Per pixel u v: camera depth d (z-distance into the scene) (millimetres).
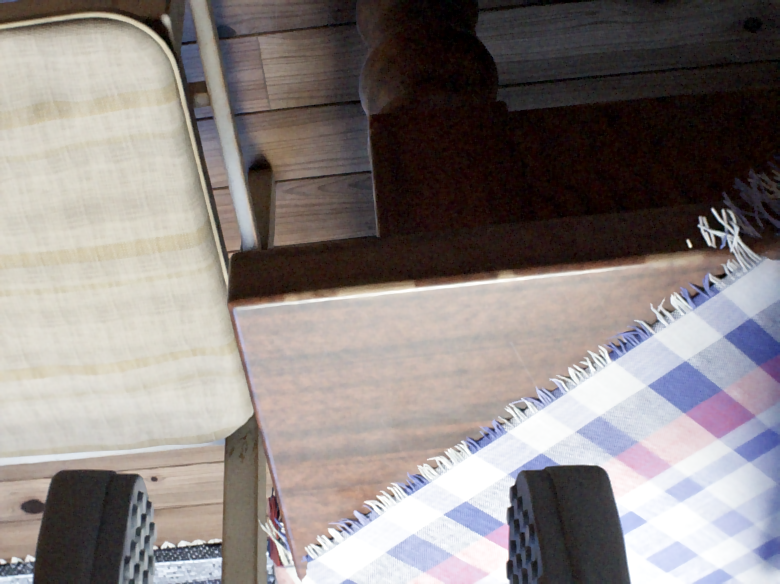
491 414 482
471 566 555
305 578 555
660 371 468
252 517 918
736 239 426
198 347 869
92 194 770
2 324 843
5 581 1828
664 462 509
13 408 903
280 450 490
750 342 460
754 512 539
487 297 437
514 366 463
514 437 491
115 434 936
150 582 158
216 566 1823
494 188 521
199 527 1760
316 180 1328
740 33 1223
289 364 455
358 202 1353
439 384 468
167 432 941
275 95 1248
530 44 1221
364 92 627
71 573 138
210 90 1036
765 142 534
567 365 464
